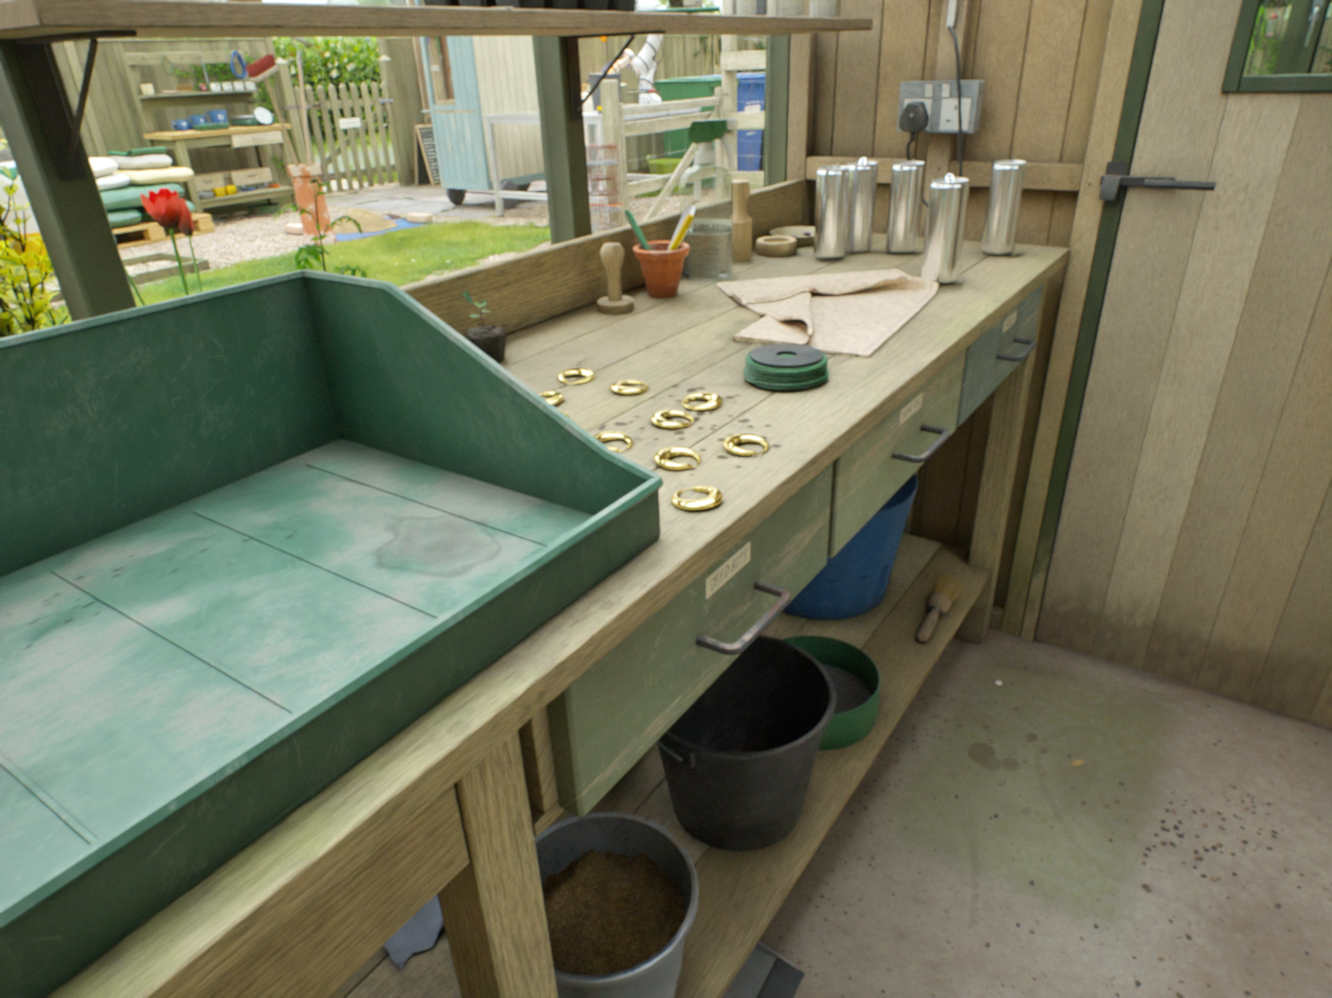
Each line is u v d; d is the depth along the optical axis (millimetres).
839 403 939
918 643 1672
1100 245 1583
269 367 802
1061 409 1740
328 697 444
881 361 1061
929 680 1878
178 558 677
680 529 701
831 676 1572
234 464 796
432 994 1074
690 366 1069
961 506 1985
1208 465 1630
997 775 1627
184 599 624
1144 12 1410
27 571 667
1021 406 1715
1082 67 1515
